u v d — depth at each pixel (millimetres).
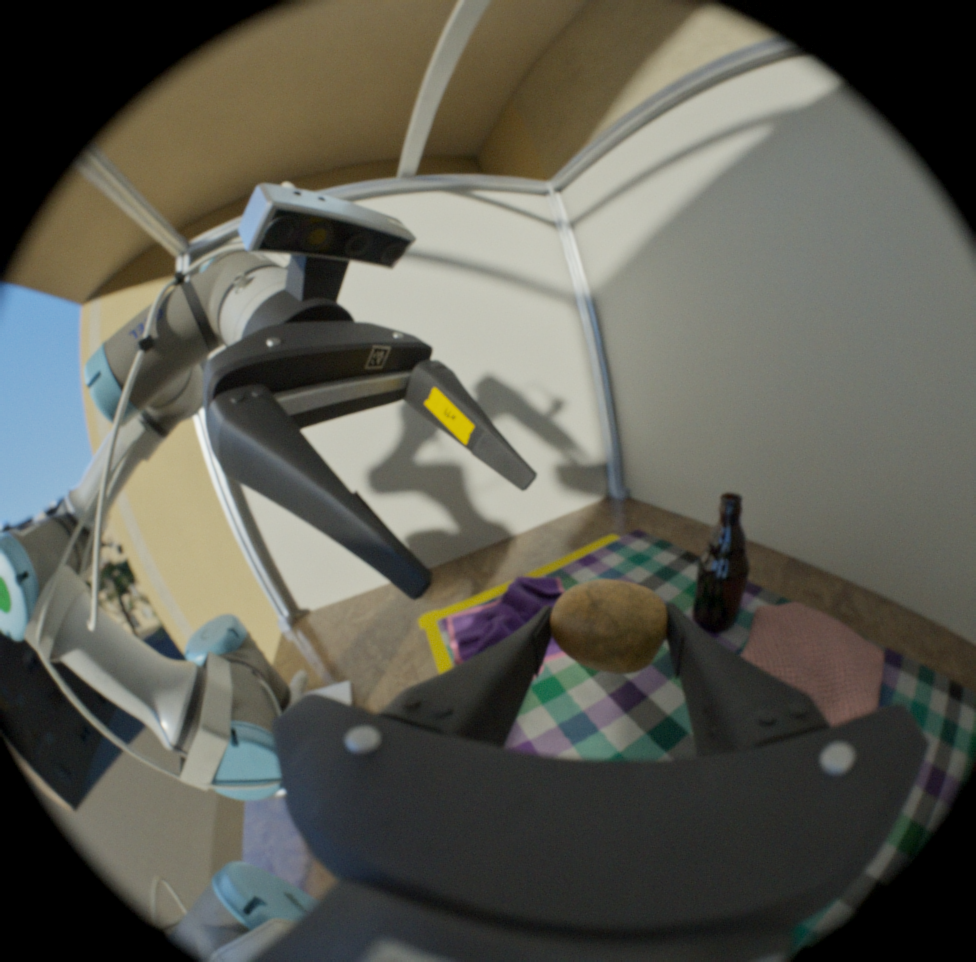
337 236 94
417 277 558
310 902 54
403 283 551
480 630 496
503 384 697
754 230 258
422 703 61
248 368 81
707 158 228
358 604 645
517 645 95
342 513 82
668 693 301
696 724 58
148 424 152
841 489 301
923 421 130
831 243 154
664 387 611
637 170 360
